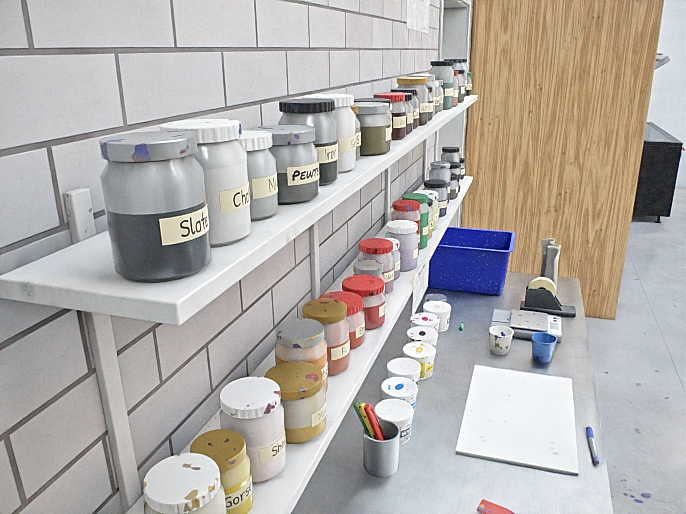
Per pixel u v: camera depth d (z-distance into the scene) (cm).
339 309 97.8
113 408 66.3
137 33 65.7
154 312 44.6
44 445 58.2
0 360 52.2
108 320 64.1
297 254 119.4
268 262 106.2
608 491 133.3
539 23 350.9
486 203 398.3
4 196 51.0
